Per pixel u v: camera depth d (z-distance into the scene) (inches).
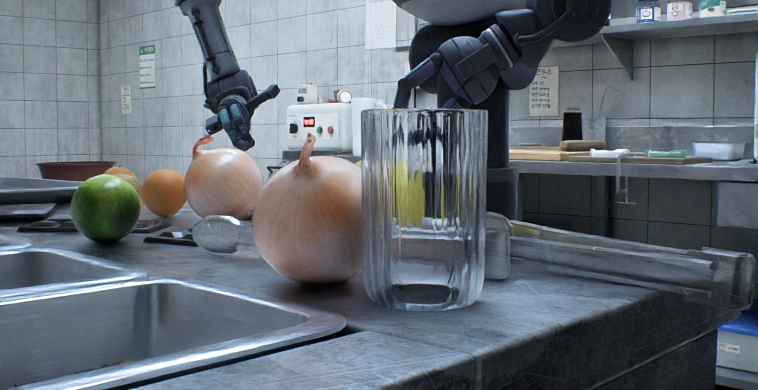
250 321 16.23
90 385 10.74
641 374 17.32
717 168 87.20
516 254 20.57
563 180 132.51
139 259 22.44
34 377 16.36
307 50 174.57
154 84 218.71
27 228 28.94
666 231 120.52
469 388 12.62
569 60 130.45
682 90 117.55
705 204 116.09
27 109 224.86
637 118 122.80
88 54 237.39
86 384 10.73
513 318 15.13
